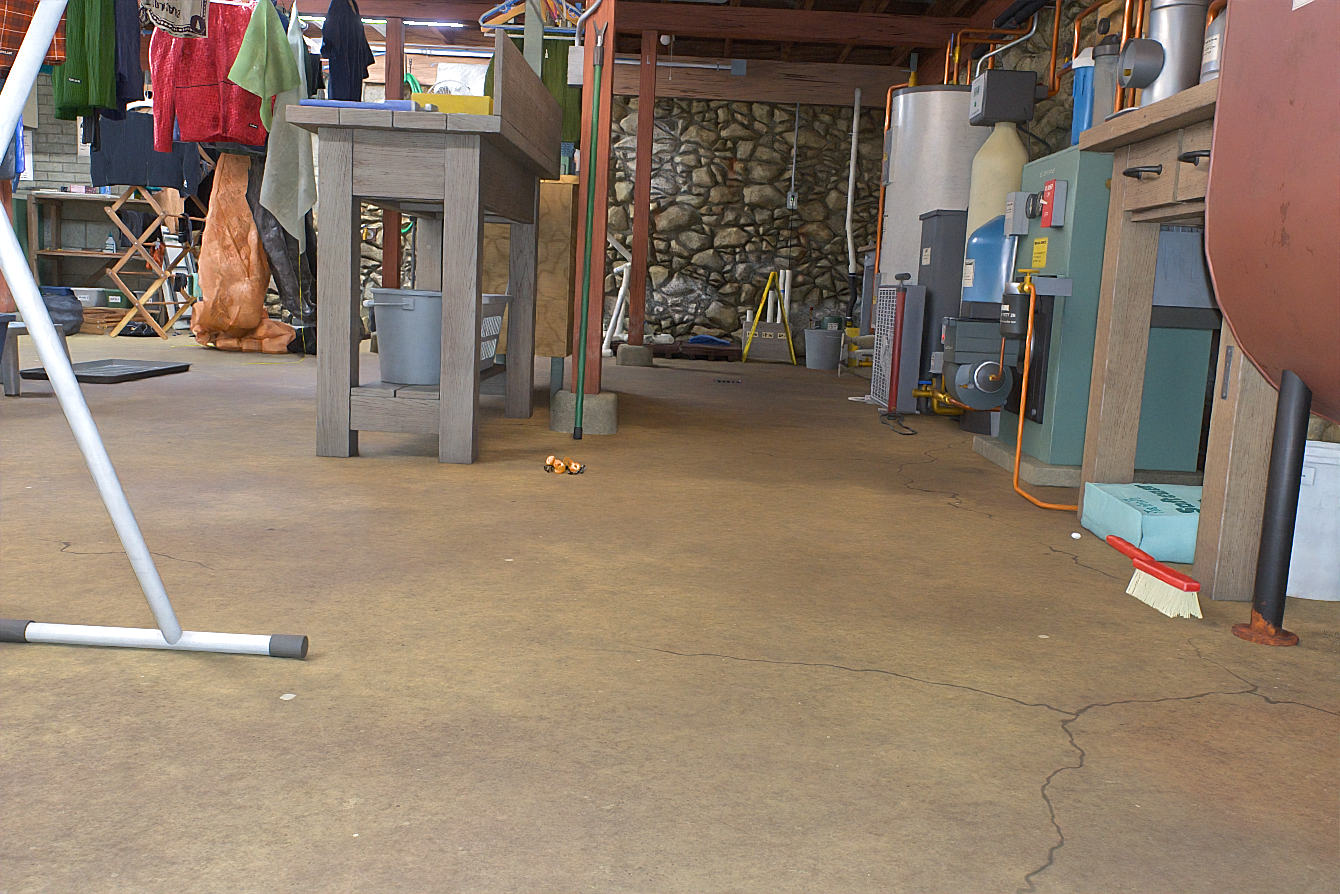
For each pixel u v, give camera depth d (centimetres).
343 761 110.0
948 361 343.1
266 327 623.6
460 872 90.6
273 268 619.9
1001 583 193.5
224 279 607.1
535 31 396.4
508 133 282.2
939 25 642.7
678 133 831.6
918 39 644.0
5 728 113.7
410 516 222.8
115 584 165.9
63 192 807.6
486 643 147.8
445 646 145.7
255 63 536.1
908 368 462.9
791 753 117.4
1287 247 146.7
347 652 141.5
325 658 138.9
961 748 121.0
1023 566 206.9
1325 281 140.2
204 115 548.8
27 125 822.3
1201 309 251.3
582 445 332.2
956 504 266.8
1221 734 128.9
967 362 321.4
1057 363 303.3
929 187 502.1
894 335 448.9
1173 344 301.2
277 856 91.7
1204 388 302.7
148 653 137.5
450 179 278.4
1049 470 299.5
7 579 165.7
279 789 103.4
